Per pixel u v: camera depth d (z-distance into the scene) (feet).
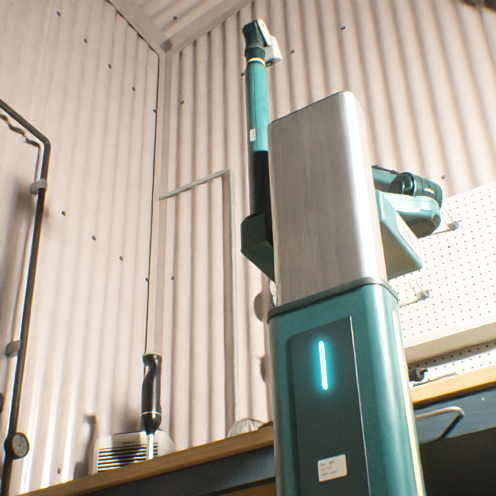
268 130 5.858
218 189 10.918
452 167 9.117
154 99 12.192
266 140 6.133
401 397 4.385
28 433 7.912
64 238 9.351
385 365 4.440
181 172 11.417
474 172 8.949
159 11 12.439
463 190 8.931
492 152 8.977
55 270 8.976
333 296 4.800
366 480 4.148
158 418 7.695
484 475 6.194
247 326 9.570
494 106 9.264
